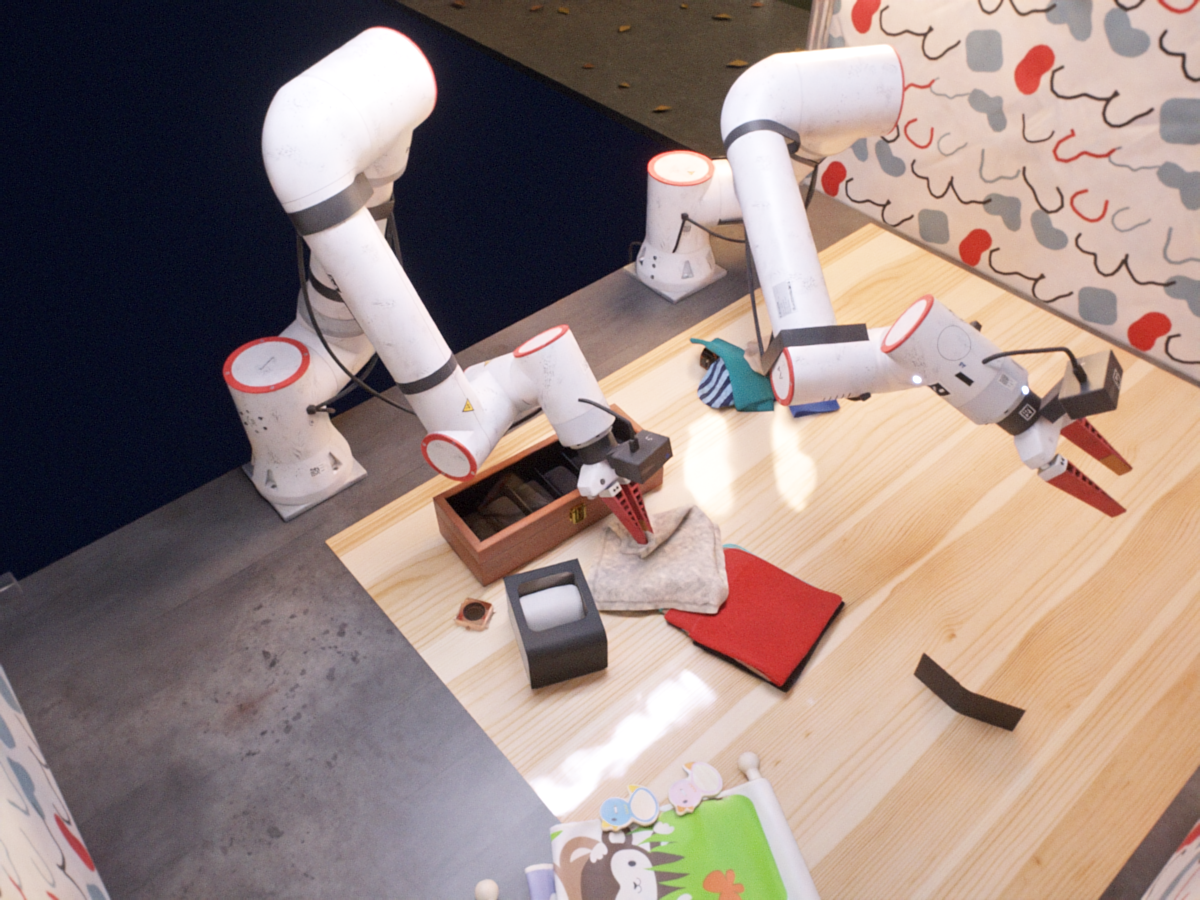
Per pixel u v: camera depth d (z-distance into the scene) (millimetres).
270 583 1289
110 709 1159
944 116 1674
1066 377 977
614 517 1361
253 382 1246
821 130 1230
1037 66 1504
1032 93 1532
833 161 1915
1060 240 1618
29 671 1198
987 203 1691
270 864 1024
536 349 1146
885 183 1842
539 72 4424
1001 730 1120
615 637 1219
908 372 1029
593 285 1762
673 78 4356
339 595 1274
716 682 1171
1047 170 1575
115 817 1064
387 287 1045
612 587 1238
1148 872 1004
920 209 1809
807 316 1094
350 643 1220
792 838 1016
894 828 1040
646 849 1019
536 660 1121
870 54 1213
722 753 1105
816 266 1126
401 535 1344
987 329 1650
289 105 963
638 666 1188
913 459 1433
